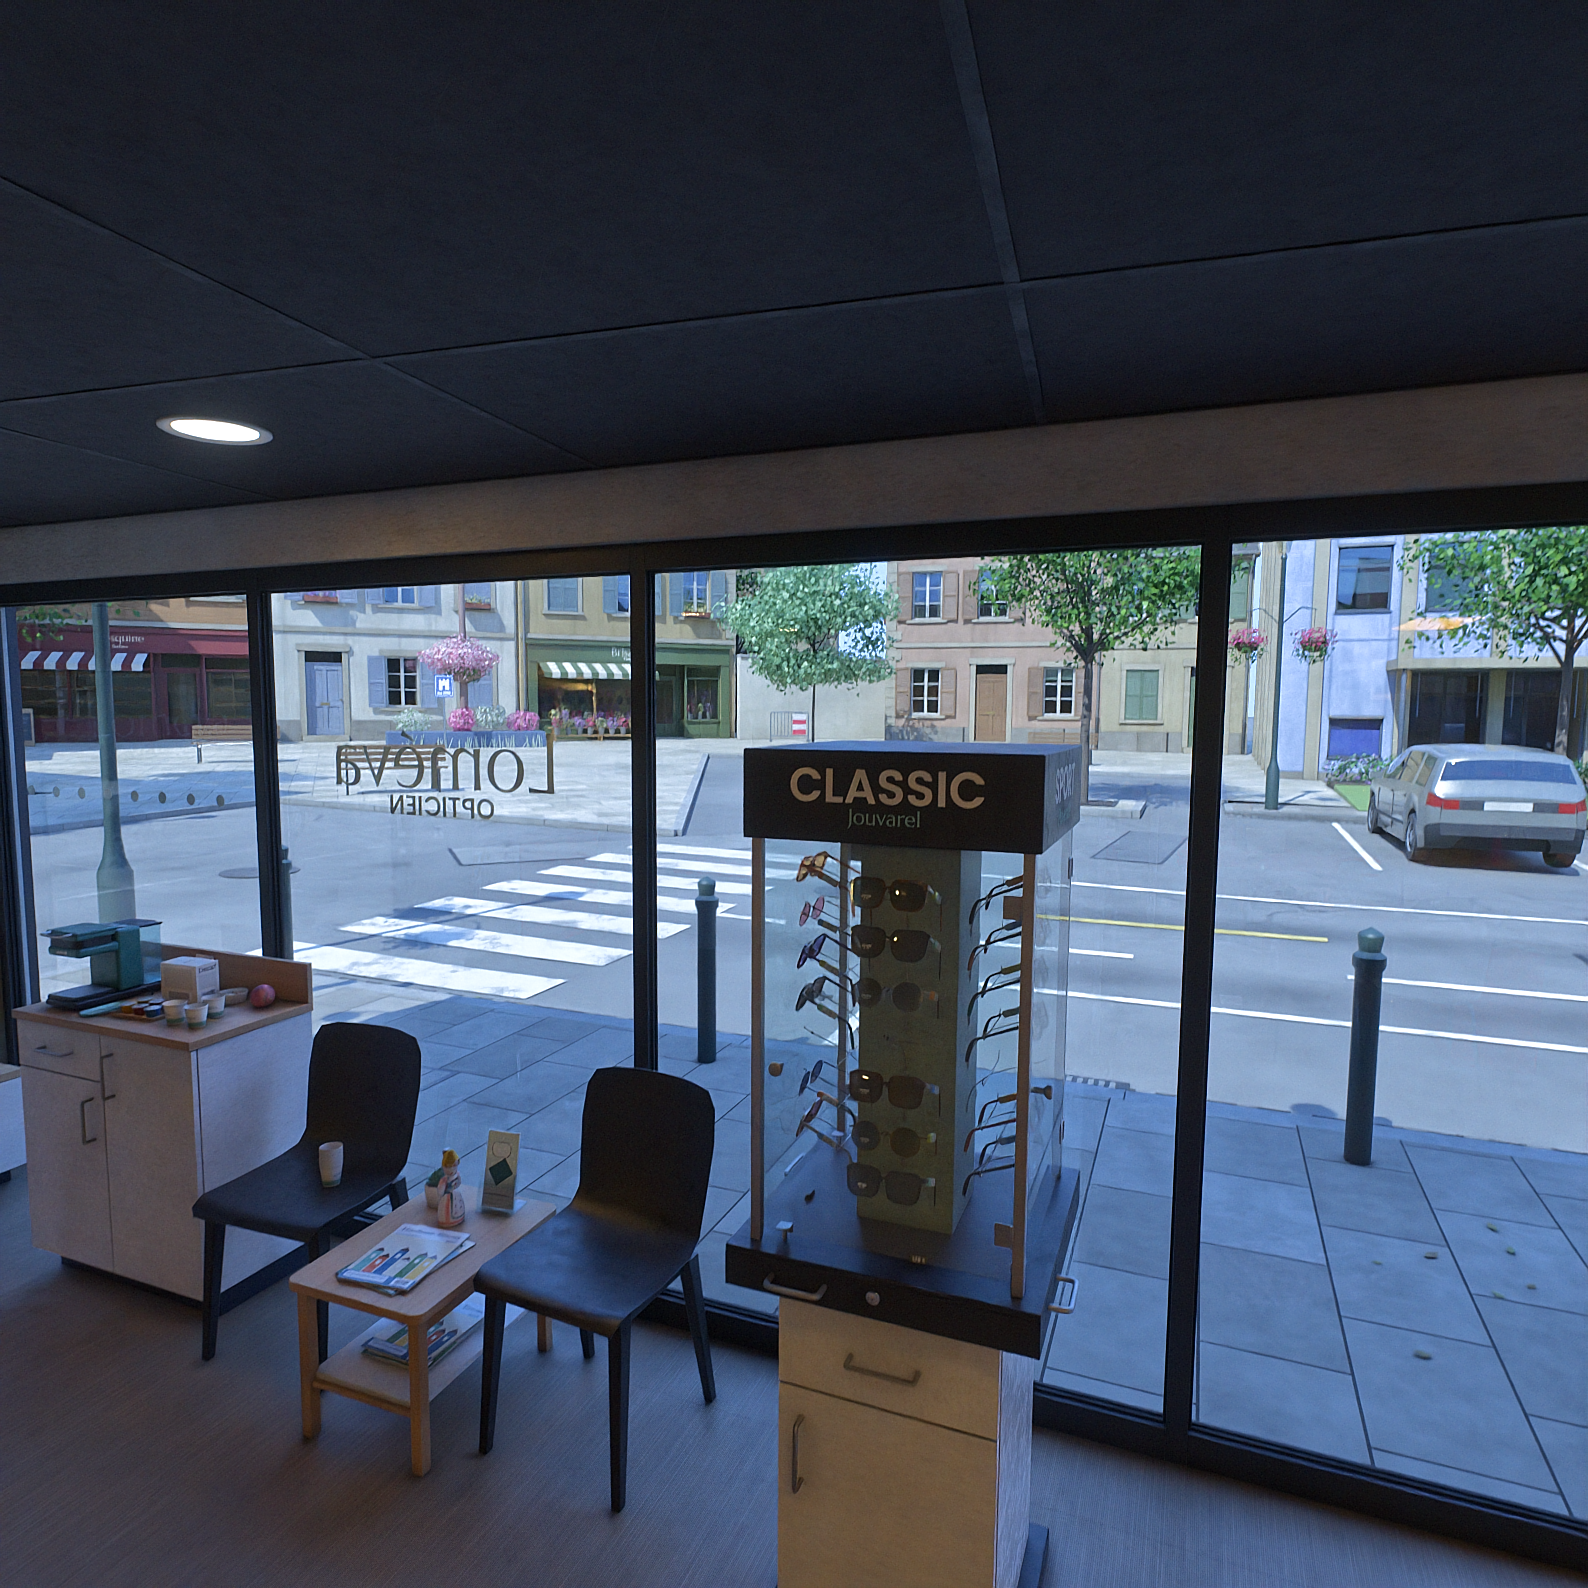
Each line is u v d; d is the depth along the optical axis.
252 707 3.450
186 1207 2.960
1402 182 1.264
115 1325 3.004
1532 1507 2.229
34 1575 2.140
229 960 3.388
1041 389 2.089
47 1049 3.148
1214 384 2.050
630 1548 2.218
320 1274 2.531
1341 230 1.391
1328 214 1.346
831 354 1.890
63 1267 3.311
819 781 1.733
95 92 1.094
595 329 1.772
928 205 1.329
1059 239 1.423
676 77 1.062
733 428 2.394
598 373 2.005
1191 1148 2.399
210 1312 2.835
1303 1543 2.242
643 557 2.825
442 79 1.068
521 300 1.647
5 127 1.162
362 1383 2.505
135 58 1.036
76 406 2.248
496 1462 2.468
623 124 1.148
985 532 2.460
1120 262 1.494
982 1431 1.775
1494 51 1.013
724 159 1.220
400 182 1.278
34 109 1.126
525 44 1.011
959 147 1.191
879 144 1.186
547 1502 2.345
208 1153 2.960
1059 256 1.476
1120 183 1.270
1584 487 2.006
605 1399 2.695
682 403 2.199
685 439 2.494
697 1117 2.674
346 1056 3.171
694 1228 2.617
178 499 3.259
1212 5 0.949
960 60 1.028
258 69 1.053
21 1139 3.881
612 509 2.799
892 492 2.494
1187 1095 2.393
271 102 1.110
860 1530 1.885
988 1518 1.785
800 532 2.642
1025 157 1.212
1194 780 2.329
